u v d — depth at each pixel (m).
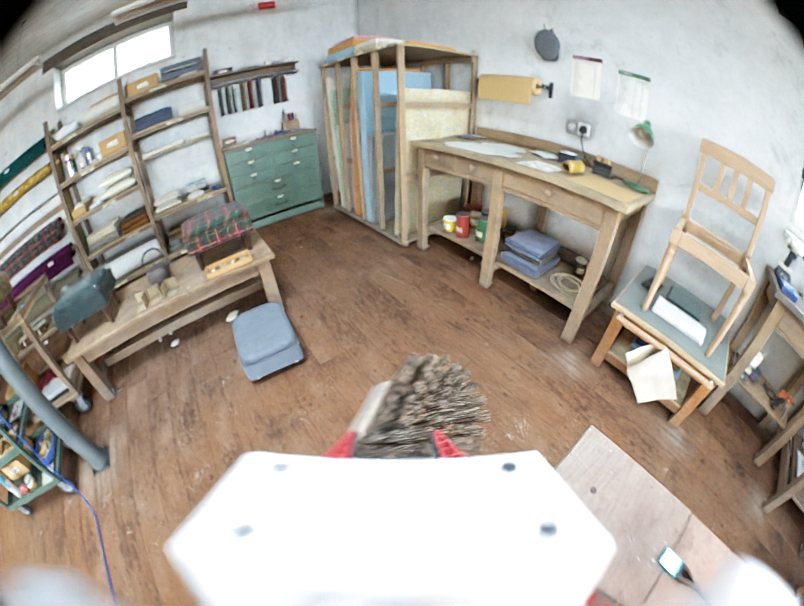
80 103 1.117
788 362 0.754
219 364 1.535
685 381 1.179
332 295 1.977
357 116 2.121
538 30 1.233
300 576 0.054
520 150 1.718
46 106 0.788
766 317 0.711
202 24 1.473
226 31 1.688
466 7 1.458
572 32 1.079
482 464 0.108
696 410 1.171
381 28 2.189
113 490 0.891
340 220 2.924
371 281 2.085
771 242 0.727
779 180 0.535
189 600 0.631
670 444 1.064
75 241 1.676
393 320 1.782
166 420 1.238
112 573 0.582
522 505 0.081
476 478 0.099
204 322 1.810
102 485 0.891
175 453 1.110
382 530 0.073
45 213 1.407
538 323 1.742
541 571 0.056
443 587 0.055
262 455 0.109
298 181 2.896
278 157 2.608
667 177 1.172
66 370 1.123
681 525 0.207
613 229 1.115
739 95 0.501
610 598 0.172
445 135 2.089
